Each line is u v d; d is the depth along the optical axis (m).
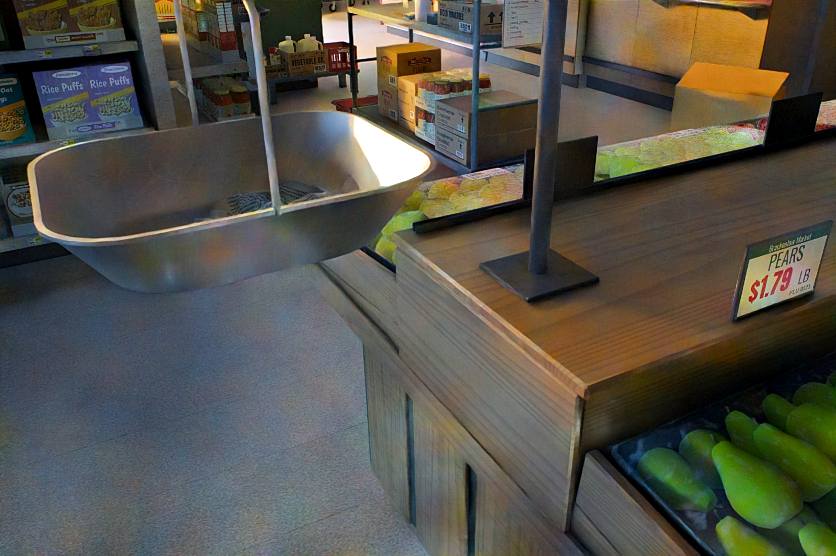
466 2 3.453
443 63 7.199
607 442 0.842
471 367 0.991
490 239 1.101
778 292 0.890
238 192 0.853
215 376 2.436
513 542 1.194
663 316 0.886
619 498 0.775
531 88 6.137
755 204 1.203
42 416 2.262
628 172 1.624
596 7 5.726
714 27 4.791
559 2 0.813
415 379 1.188
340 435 2.148
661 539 0.727
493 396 0.953
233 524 1.846
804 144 1.489
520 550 1.178
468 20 3.266
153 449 2.111
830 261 1.009
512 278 0.967
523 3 3.197
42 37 2.972
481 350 0.953
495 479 1.007
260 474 2.007
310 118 0.887
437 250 1.070
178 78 3.197
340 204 0.634
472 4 3.347
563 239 1.095
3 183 3.051
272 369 2.465
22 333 2.716
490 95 3.732
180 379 2.425
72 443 2.143
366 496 1.923
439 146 3.744
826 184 1.279
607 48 5.724
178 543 1.794
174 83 5.734
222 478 1.997
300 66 5.811
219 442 2.132
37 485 1.988
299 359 2.517
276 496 1.931
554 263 1.005
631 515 0.763
